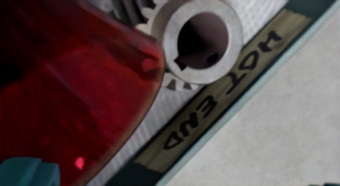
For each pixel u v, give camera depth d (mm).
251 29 400
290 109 1400
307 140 1430
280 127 1402
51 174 164
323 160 1454
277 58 376
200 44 363
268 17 402
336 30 1394
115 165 391
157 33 337
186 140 375
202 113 382
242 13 396
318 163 1452
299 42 376
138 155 391
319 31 1382
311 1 391
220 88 387
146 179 374
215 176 1378
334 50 1403
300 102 1404
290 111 1401
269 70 374
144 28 342
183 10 332
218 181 1383
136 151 394
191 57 359
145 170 379
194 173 1361
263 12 400
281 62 375
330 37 1393
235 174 1392
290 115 1403
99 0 367
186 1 334
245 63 388
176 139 381
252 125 1380
